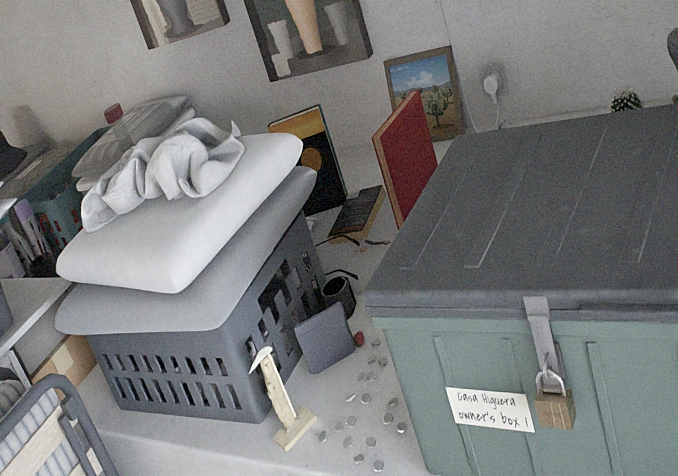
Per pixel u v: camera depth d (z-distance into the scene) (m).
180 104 2.677
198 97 2.719
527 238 1.063
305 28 2.277
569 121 1.258
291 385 1.614
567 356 0.996
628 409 0.981
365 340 1.620
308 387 1.583
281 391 1.473
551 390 1.010
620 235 0.981
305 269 1.699
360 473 1.335
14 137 3.503
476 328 1.053
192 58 2.647
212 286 1.452
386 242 1.872
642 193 1.023
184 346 1.569
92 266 1.608
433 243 1.158
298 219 1.686
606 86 1.902
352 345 1.591
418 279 1.103
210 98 2.688
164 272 1.415
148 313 1.528
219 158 1.659
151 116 2.596
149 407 1.755
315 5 2.221
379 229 1.947
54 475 1.568
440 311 1.071
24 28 3.090
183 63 2.682
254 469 1.493
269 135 1.658
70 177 2.992
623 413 0.988
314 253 1.729
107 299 1.609
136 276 1.494
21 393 1.644
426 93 2.156
